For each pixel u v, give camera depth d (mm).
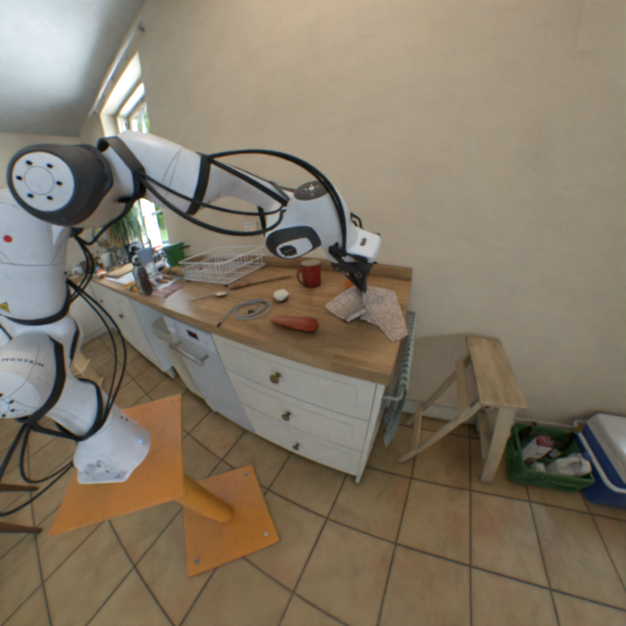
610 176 361
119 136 182
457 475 837
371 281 915
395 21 413
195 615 383
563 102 342
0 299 147
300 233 376
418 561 535
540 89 355
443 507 711
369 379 477
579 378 672
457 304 863
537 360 761
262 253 1198
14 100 805
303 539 659
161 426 462
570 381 702
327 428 698
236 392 888
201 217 1276
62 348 241
